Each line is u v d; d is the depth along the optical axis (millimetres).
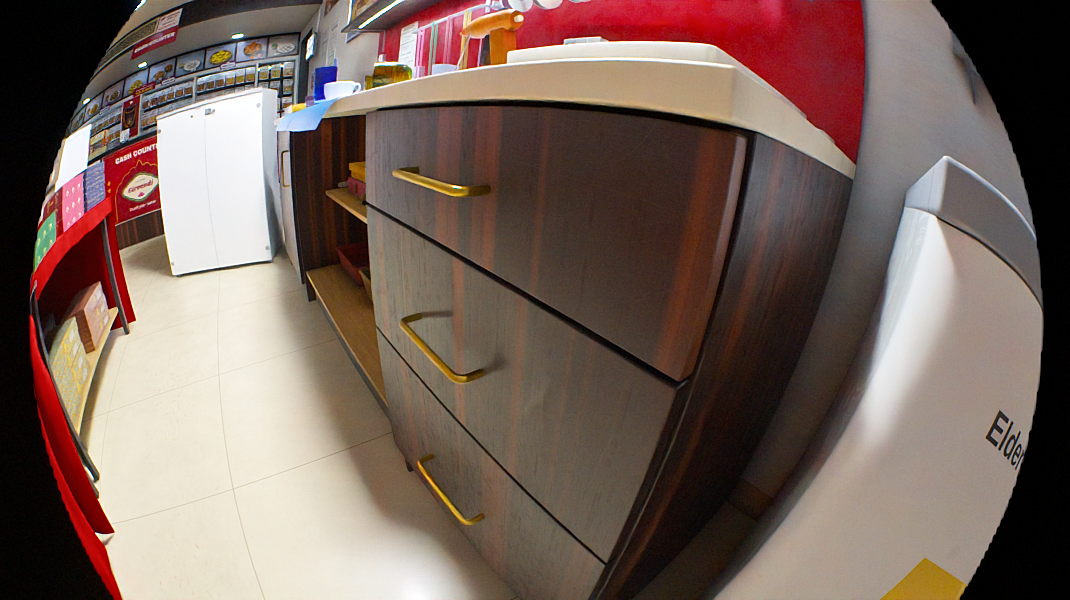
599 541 372
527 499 464
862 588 148
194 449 862
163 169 1538
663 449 301
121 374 1023
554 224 311
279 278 1961
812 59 508
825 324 667
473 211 394
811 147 278
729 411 399
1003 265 74
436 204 451
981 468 86
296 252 1651
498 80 285
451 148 399
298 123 829
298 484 871
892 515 137
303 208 1551
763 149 203
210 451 877
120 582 328
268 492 821
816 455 300
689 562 782
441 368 460
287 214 1741
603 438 330
